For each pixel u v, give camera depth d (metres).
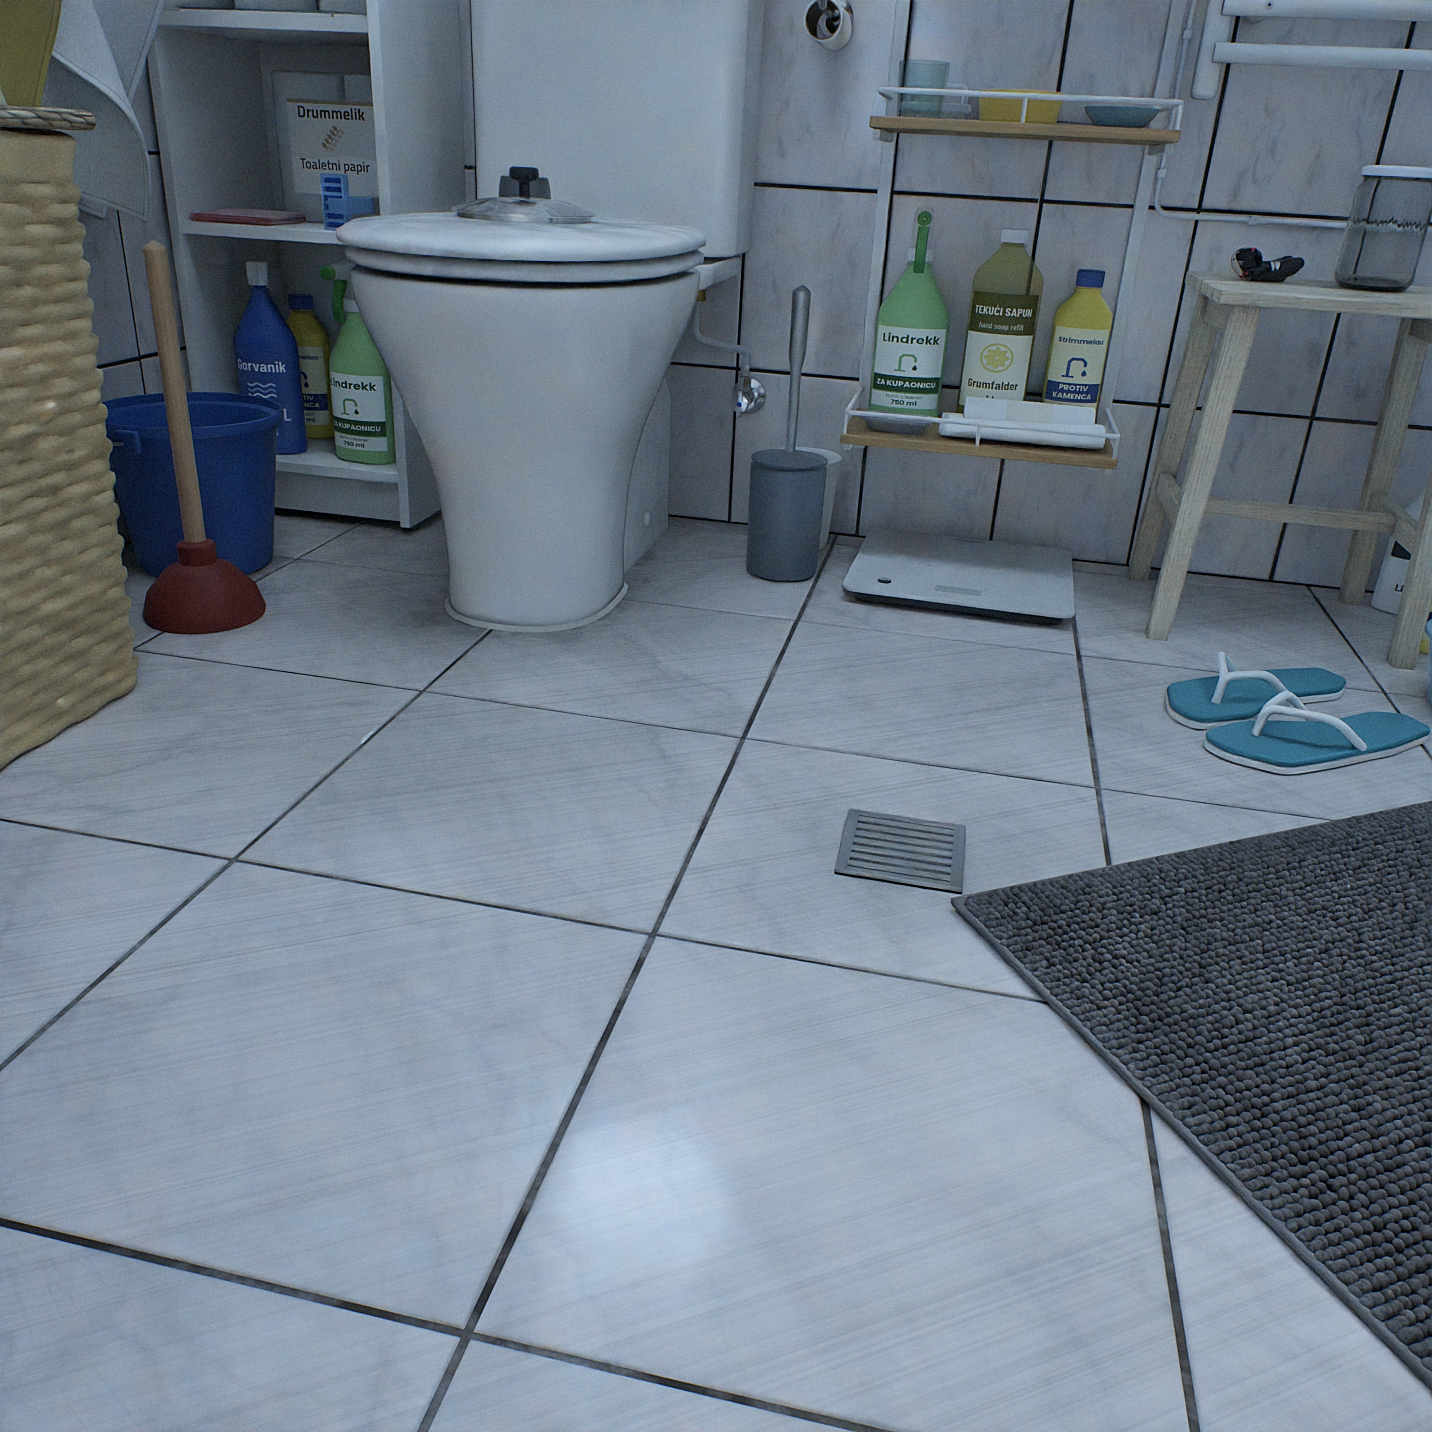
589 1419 0.547
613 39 1.495
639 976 0.846
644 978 0.844
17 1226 0.630
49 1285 0.596
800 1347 0.586
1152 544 1.699
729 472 1.865
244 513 1.518
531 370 1.227
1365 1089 0.761
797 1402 0.560
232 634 1.375
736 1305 0.606
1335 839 1.052
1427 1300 0.621
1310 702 1.352
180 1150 0.680
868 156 1.642
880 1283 0.622
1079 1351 0.592
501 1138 0.700
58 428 1.062
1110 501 1.758
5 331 0.988
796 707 1.274
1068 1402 0.567
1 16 1.292
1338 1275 0.631
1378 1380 0.585
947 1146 0.713
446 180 1.707
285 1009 0.794
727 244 1.574
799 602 1.572
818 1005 0.827
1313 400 1.646
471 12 1.530
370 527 1.778
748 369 1.747
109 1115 0.701
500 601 1.419
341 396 1.724
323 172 1.687
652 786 1.100
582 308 1.200
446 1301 0.599
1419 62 1.398
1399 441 1.571
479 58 1.540
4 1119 0.694
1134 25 1.516
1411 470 1.655
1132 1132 0.731
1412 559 1.424
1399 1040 0.807
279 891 0.917
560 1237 0.639
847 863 0.988
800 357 1.552
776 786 1.114
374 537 1.734
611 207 1.577
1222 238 1.590
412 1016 0.795
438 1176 0.672
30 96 1.343
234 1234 0.630
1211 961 0.877
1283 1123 0.729
